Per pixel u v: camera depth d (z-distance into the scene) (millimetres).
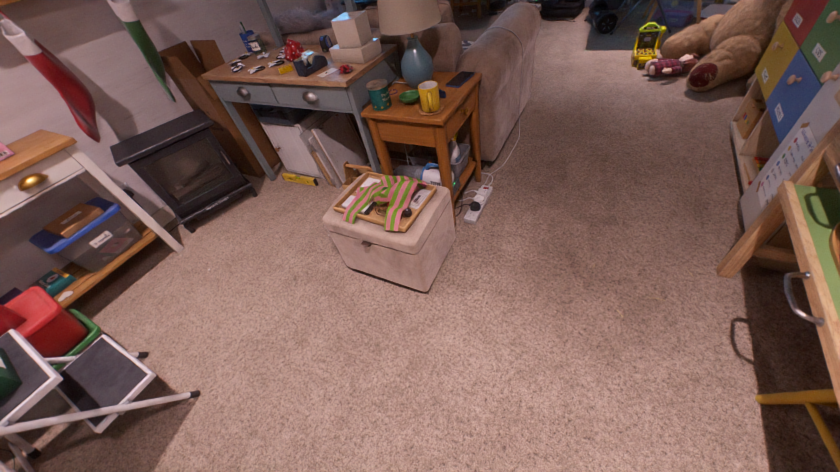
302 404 1196
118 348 1223
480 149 1779
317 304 1497
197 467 1107
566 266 1421
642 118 2097
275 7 2476
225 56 2242
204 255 1865
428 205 1276
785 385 999
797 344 1070
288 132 1992
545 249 1503
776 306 1163
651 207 1573
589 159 1899
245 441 1140
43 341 1216
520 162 1986
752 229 1111
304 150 2048
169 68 1881
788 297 724
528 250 1515
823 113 1038
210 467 1101
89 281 1612
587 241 1495
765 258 1230
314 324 1425
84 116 1573
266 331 1441
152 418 1251
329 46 1670
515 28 1783
